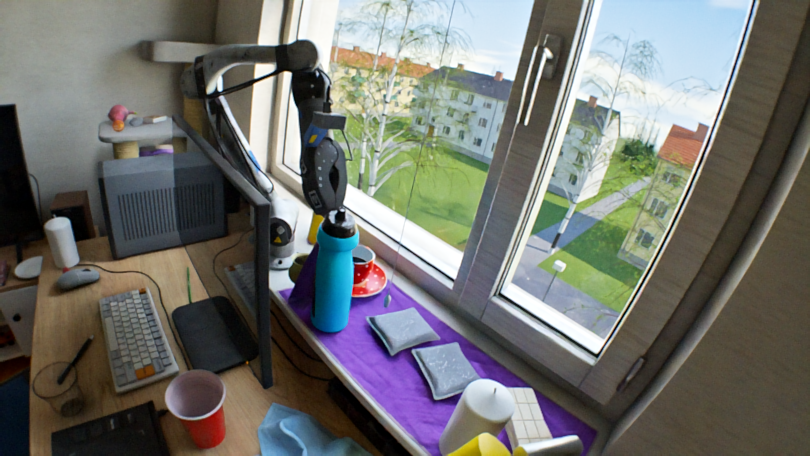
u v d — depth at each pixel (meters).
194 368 0.585
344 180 0.613
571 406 0.552
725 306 0.319
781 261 0.268
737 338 0.310
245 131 1.212
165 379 0.552
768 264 0.279
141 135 0.940
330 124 0.506
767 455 0.279
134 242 0.825
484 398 0.391
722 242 0.374
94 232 1.205
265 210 0.361
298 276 0.625
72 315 0.597
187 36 1.294
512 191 0.585
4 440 0.468
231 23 1.205
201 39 1.346
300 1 1.019
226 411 0.536
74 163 1.163
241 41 1.145
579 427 0.508
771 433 0.277
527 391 0.542
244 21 1.107
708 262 0.392
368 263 0.729
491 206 0.622
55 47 0.926
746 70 0.301
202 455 0.450
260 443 0.500
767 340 0.283
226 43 1.266
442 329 0.697
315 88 0.616
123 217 0.777
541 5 0.493
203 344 0.644
